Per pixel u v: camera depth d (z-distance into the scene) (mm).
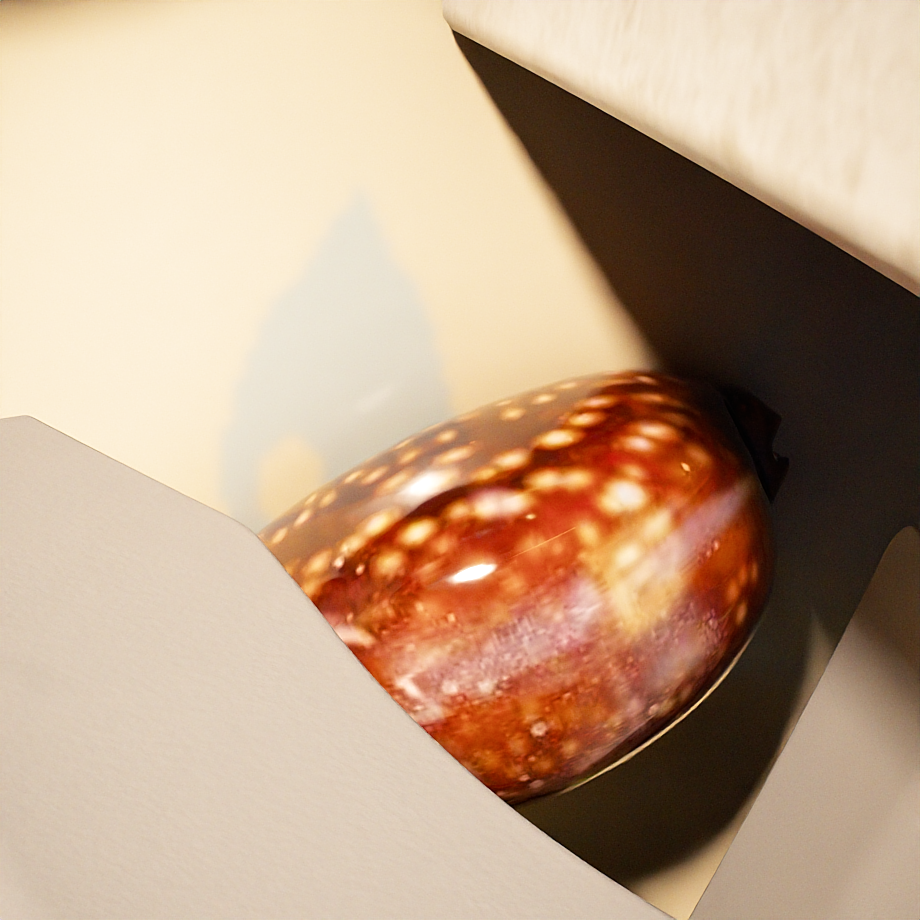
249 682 66
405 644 137
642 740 147
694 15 77
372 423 160
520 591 137
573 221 155
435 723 138
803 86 64
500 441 145
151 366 152
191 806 56
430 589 138
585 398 149
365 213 150
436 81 146
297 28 141
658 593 139
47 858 51
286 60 142
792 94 65
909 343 169
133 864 52
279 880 53
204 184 146
